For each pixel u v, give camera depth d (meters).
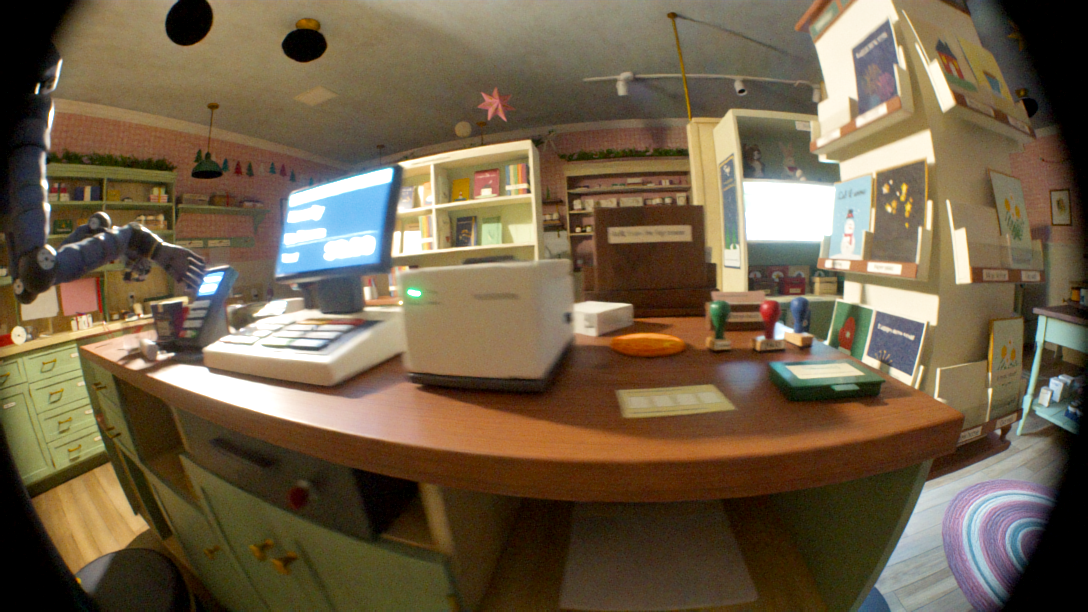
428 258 2.337
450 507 0.296
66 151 0.932
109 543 0.583
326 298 0.534
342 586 0.332
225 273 0.506
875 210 0.425
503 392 0.321
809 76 2.186
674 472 0.190
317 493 0.294
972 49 0.191
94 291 1.283
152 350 0.429
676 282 0.639
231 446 0.323
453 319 0.313
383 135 3.697
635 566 0.379
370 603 0.325
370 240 0.483
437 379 0.328
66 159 0.904
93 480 0.876
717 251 1.922
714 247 1.923
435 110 3.233
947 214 0.290
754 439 0.195
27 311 0.711
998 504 0.489
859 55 0.362
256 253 3.116
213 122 2.227
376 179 0.503
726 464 0.182
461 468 0.219
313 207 0.529
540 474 0.208
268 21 1.320
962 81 0.210
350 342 0.382
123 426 0.502
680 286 0.638
